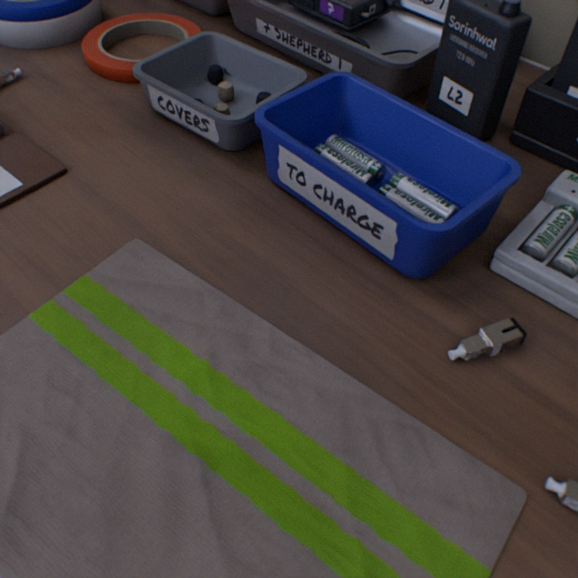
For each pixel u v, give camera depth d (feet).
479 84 1.346
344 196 1.127
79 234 1.207
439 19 1.807
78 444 0.889
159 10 1.943
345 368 0.992
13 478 0.851
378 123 1.325
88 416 0.921
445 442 0.898
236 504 0.830
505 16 1.238
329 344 1.025
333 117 1.400
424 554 0.787
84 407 0.931
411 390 0.964
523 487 0.855
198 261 1.159
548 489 0.854
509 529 0.811
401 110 1.260
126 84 1.617
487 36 1.276
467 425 0.922
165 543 0.793
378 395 0.953
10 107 1.531
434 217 1.167
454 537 0.802
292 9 1.939
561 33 1.659
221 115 1.307
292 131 1.327
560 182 1.201
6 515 0.815
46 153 1.374
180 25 1.781
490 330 1.010
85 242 1.191
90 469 0.862
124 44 1.777
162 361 0.993
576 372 0.992
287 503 0.831
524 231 1.150
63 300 1.082
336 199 1.154
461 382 0.976
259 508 0.826
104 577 0.763
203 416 0.923
